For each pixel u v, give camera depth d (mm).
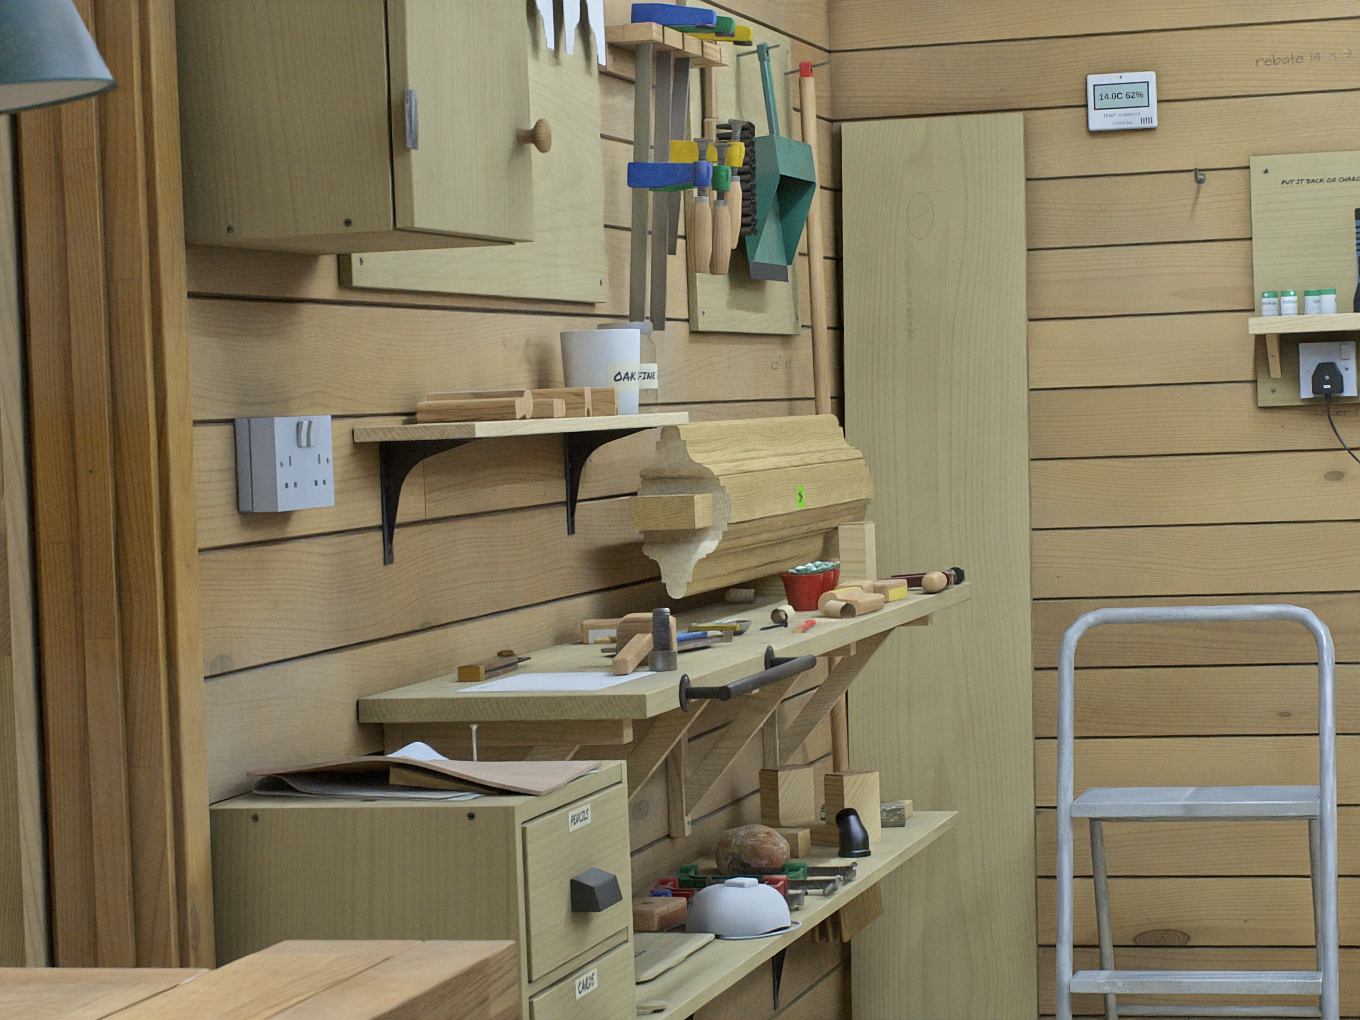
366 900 3047
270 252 3283
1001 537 5594
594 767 3261
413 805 3038
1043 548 5688
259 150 3045
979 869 5558
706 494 4273
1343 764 5579
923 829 4976
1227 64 5582
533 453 4076
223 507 3152
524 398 3630
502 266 3932
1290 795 5267
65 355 3005
